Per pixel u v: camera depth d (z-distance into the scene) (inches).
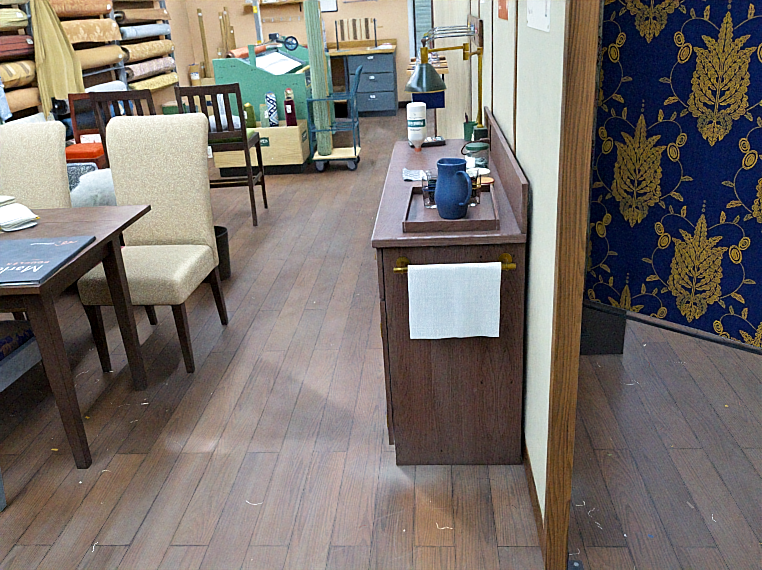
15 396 117.44
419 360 86.99
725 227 64.30
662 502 83.89
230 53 265.27
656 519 81.30
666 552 76.50
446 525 82.50
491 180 97.80
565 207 58.68
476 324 81.49
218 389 115.47
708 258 66.37
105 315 147.19
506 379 87.22
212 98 186.77
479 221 79.76
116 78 299.49
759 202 61.45
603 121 69.37
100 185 144.95
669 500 84.14
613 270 73.89
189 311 146.44
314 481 91.63
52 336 88.78
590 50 53.63
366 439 99.70
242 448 99.51
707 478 87.43
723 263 65.50
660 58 63.49
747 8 57.33
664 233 68.63
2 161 126.10
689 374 110.79
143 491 91.87
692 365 113.32
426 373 87.67
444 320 81.35
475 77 174.49
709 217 65.04
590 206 73.43
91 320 118.98
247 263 171.94
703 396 104.69
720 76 60.45
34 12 217.88
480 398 88.58
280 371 119.89
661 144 65.98
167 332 137.42
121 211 113.03
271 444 99.99
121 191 127.84
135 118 126.80
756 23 57.23
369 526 83.14
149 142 125.04
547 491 71.21
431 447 92.09
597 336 117.15
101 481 94.40
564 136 56.44
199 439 102.27
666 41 62.65
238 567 78.30
